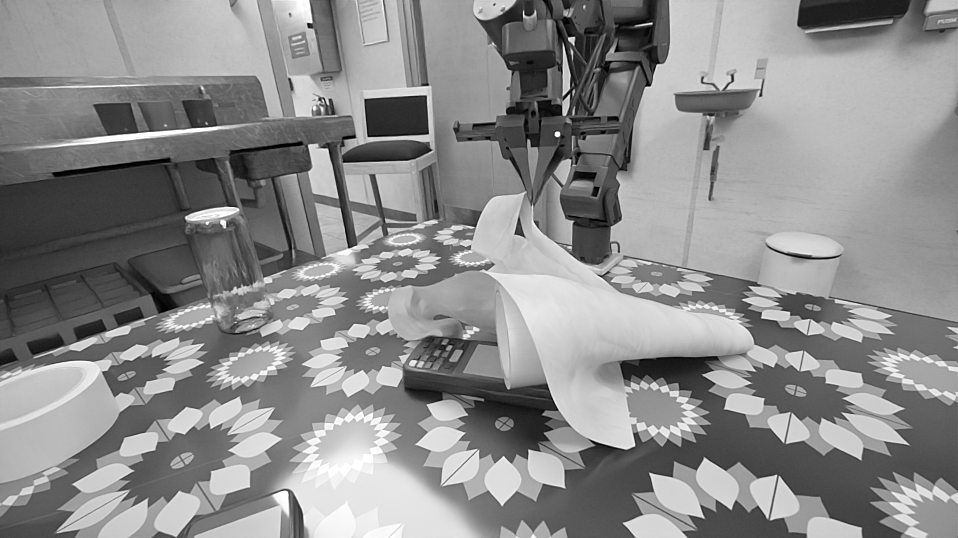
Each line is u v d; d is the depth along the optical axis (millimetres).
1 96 1358
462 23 2333
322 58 3259
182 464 344
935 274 1532
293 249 2157
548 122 401
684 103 1571
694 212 2005
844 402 367
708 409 369
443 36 2448
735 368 419
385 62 3051
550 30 348
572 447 338
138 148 1108
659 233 2149
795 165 1694
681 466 315
